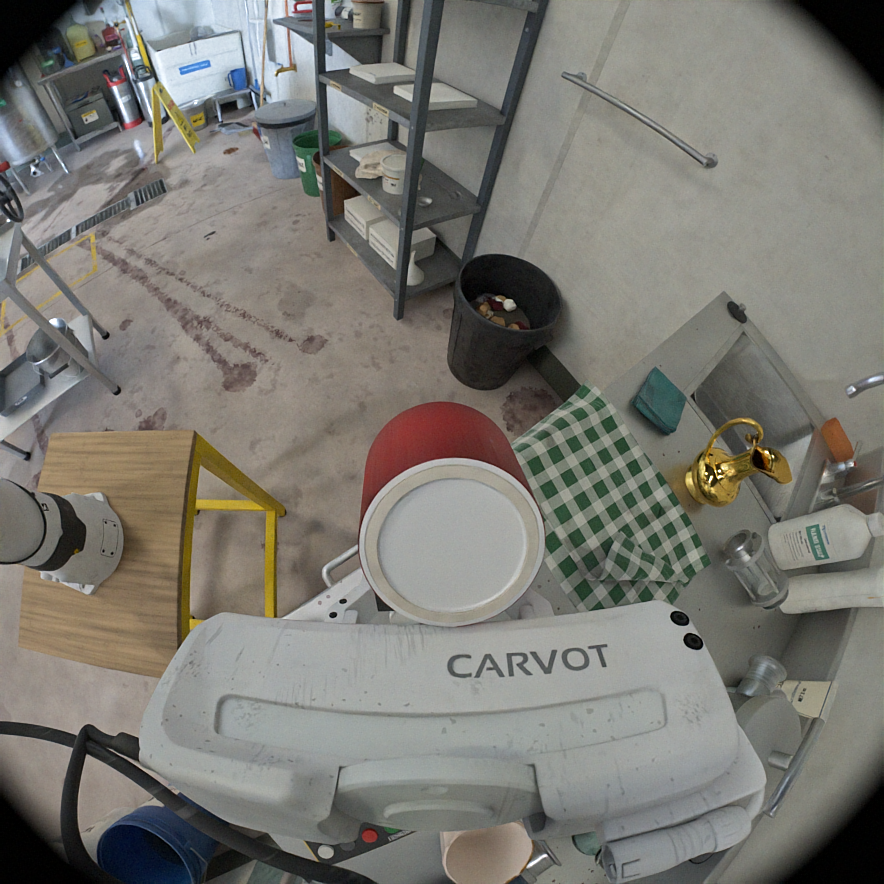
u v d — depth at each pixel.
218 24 2.081
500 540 0.119
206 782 0.058
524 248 1.274
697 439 0.514
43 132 1.488
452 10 0.770
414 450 0.127
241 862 0.619
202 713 0.083
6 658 0.764
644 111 0.629
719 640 0.391
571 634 0.115
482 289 1.379
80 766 0.062
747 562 0.386
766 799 0.163
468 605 0.122
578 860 0.258
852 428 0.583
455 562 0.120
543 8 0.586
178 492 0.535
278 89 1.998
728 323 0.660
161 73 1.755
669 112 0.584
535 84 0.794
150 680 0.909
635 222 0.858
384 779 0.063
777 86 0.369
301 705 0.092
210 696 0.090
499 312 1.360
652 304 0.968
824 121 0.342
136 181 1.897
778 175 0.481
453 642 0.116
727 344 0.626
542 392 1.586
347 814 0.076
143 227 1.699
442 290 1.736
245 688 0.095
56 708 0.758
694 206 0.691
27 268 1.475
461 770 0.064
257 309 1.549
